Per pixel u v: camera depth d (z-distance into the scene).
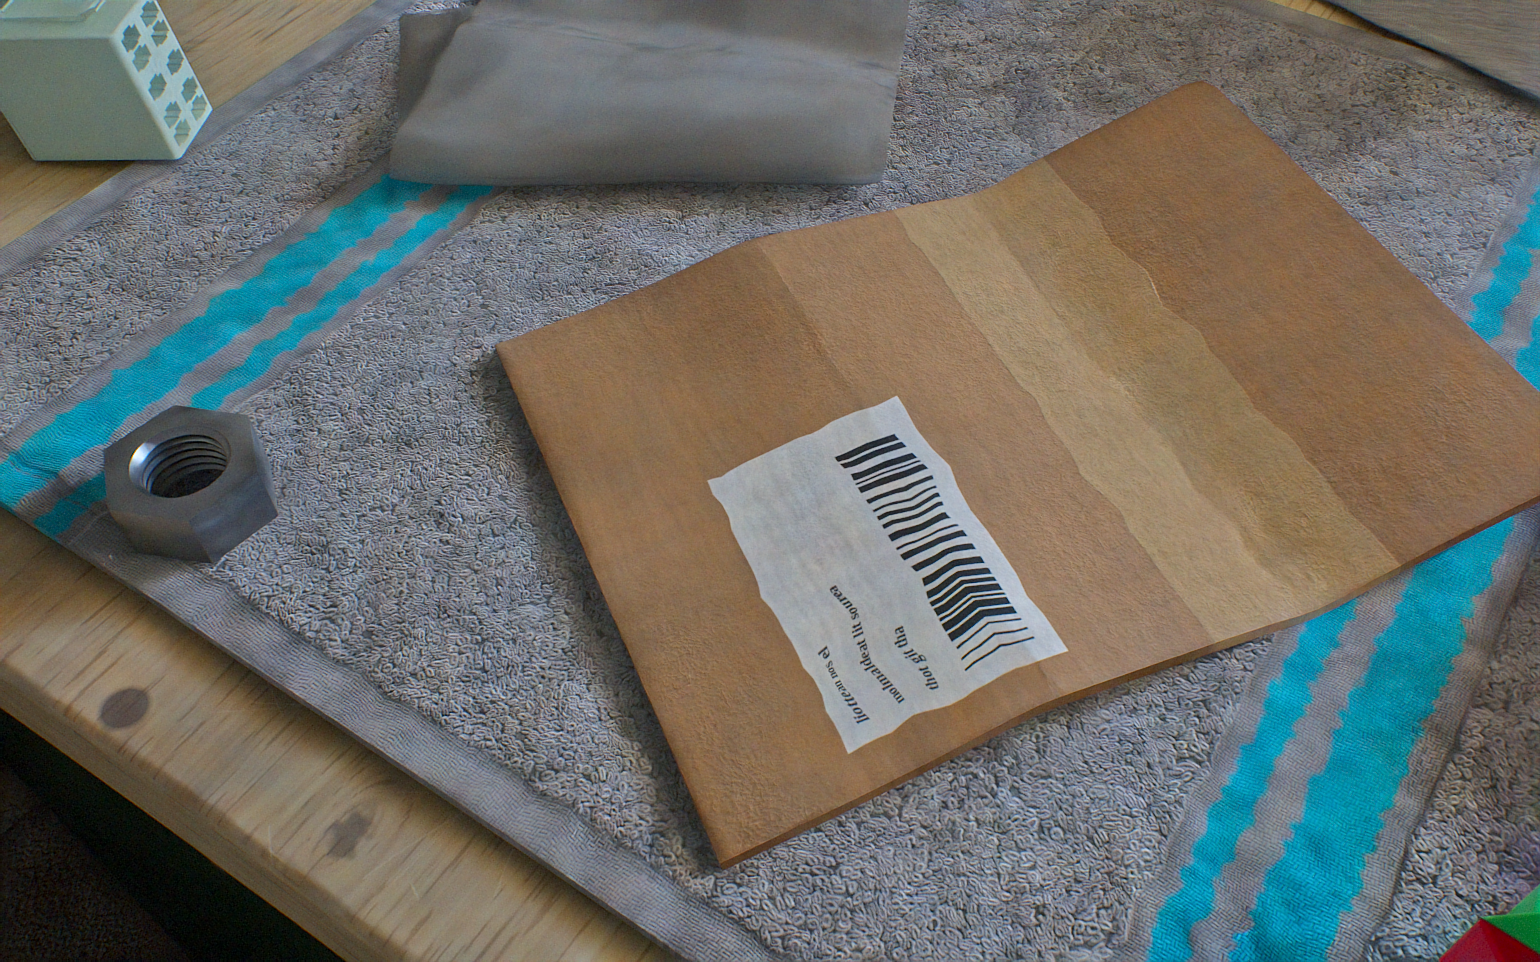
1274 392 0.329
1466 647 0.300
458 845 0.276
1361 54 0.428
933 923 0.262
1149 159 0.375
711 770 0.276
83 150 0.395
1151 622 0.292
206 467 0.325
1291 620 0.298
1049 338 0.348
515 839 0.272
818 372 0.331
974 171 0.396
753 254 0.356
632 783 0.279
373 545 0.315
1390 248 0.376
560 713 0.289
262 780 0.284
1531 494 0.302
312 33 0.441
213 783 0.284
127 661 0.301
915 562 0.297
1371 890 0.267
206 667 0.300
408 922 0.266
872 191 0.391
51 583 0.314
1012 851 0.271
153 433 0.313
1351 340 0.332
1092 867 0.269
